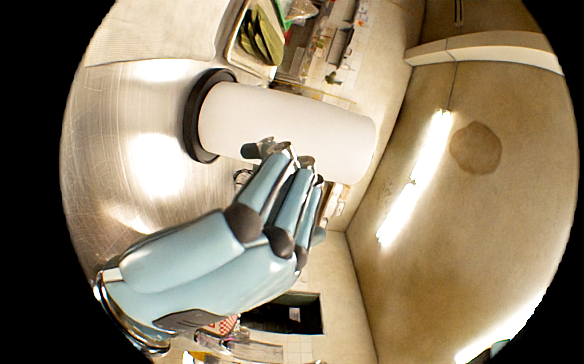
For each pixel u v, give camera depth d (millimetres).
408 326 1167
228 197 465
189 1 68
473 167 1258
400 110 2979
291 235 70
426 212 1845
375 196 3285
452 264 1143
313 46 2118
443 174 1710
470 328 399
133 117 78
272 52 373
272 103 218
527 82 409
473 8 737
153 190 129
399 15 2120
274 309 4177
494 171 964
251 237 50
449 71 1662
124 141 72
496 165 946
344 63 2386
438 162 1837
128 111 68
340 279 2823
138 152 96
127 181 81
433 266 1389
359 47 2462
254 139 217
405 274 1771
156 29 52
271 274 55
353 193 3747
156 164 132
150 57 67
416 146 2362
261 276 52
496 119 953
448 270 1154
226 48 204
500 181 869
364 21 2220
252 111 209
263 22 221
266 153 96
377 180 3367
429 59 1969
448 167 1645
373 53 2517
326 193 3582
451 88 1640
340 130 233
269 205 65
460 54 1266
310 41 1885
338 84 2741
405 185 2445
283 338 1413
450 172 1598
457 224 1298
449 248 1282
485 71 1004
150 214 121
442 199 1634
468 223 1153
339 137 232
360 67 2626
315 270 2915
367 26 2192
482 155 1148
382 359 1025
